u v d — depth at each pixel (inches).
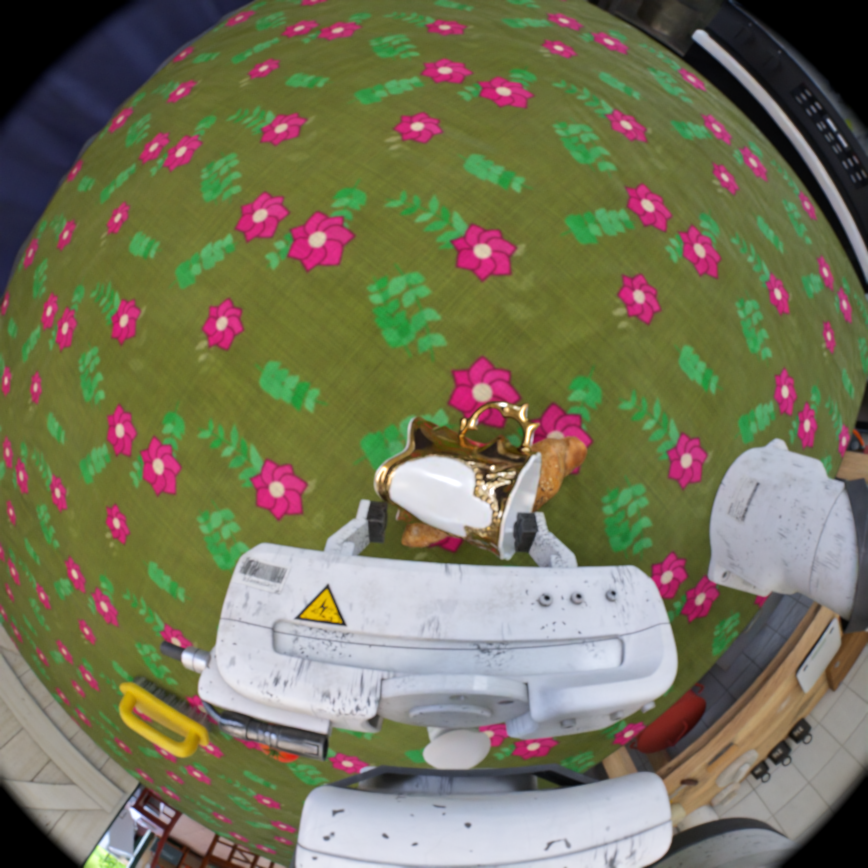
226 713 3.91
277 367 11.59
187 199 10.68
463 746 6.25
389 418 11.76
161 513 12.34
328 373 11.61
